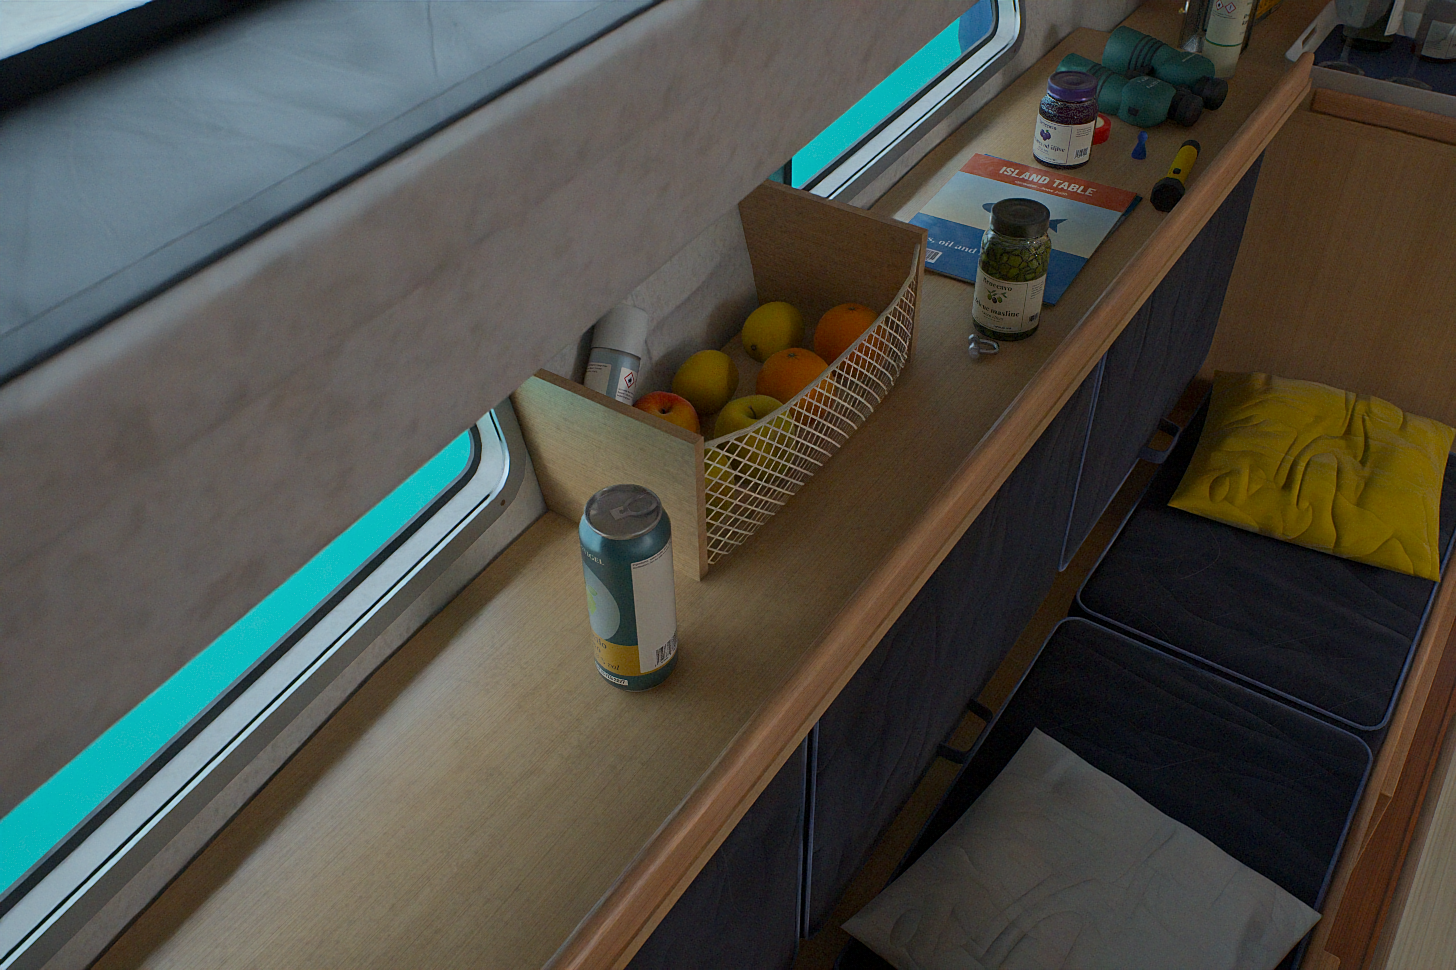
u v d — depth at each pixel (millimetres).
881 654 1171
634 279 299
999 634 1541
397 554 1045
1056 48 1910
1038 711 1625
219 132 170
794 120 342
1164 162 1640
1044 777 1448
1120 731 1595
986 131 1711
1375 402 1922
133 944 847
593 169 250
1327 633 1714
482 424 1104
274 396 194
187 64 177
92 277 150
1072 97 1566
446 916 859
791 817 1132
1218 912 1306
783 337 1285
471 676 1015
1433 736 2130
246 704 930
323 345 186
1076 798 1406
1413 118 1781
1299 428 1885
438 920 857
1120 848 1353
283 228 167
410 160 184
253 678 945
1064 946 1275
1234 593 1769
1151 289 1441
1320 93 1832
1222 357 2150
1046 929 1287
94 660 190
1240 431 1894
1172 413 2238
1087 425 1587
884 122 1606
